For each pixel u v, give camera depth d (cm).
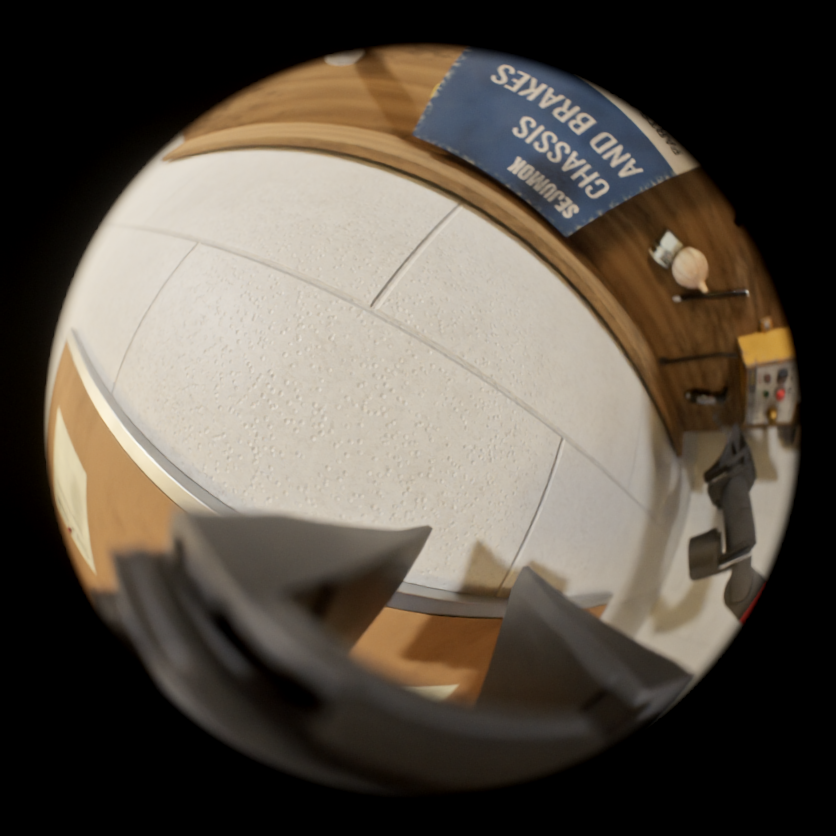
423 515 15.3
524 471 18.1
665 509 34.6
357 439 14.3
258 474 12.1
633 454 25.8
